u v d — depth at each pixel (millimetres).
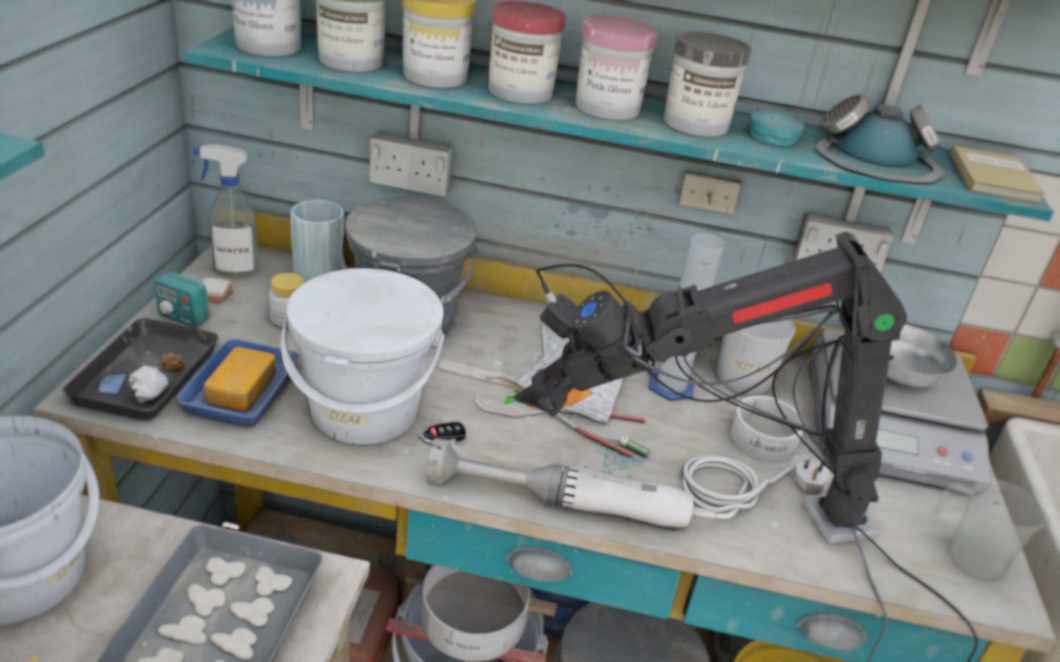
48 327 1426
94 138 1448
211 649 1152
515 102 1412
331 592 1254
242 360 1420
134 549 1275
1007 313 1612
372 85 1398
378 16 1414
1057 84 1400
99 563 1247
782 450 1423
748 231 1620
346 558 1308
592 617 1725
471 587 1723
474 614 1671
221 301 1626
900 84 1433
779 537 1297
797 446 1479
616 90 1371
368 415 1313
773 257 1638
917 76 1431
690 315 1094
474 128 1615
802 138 1435
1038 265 1555
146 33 1534
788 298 1091
